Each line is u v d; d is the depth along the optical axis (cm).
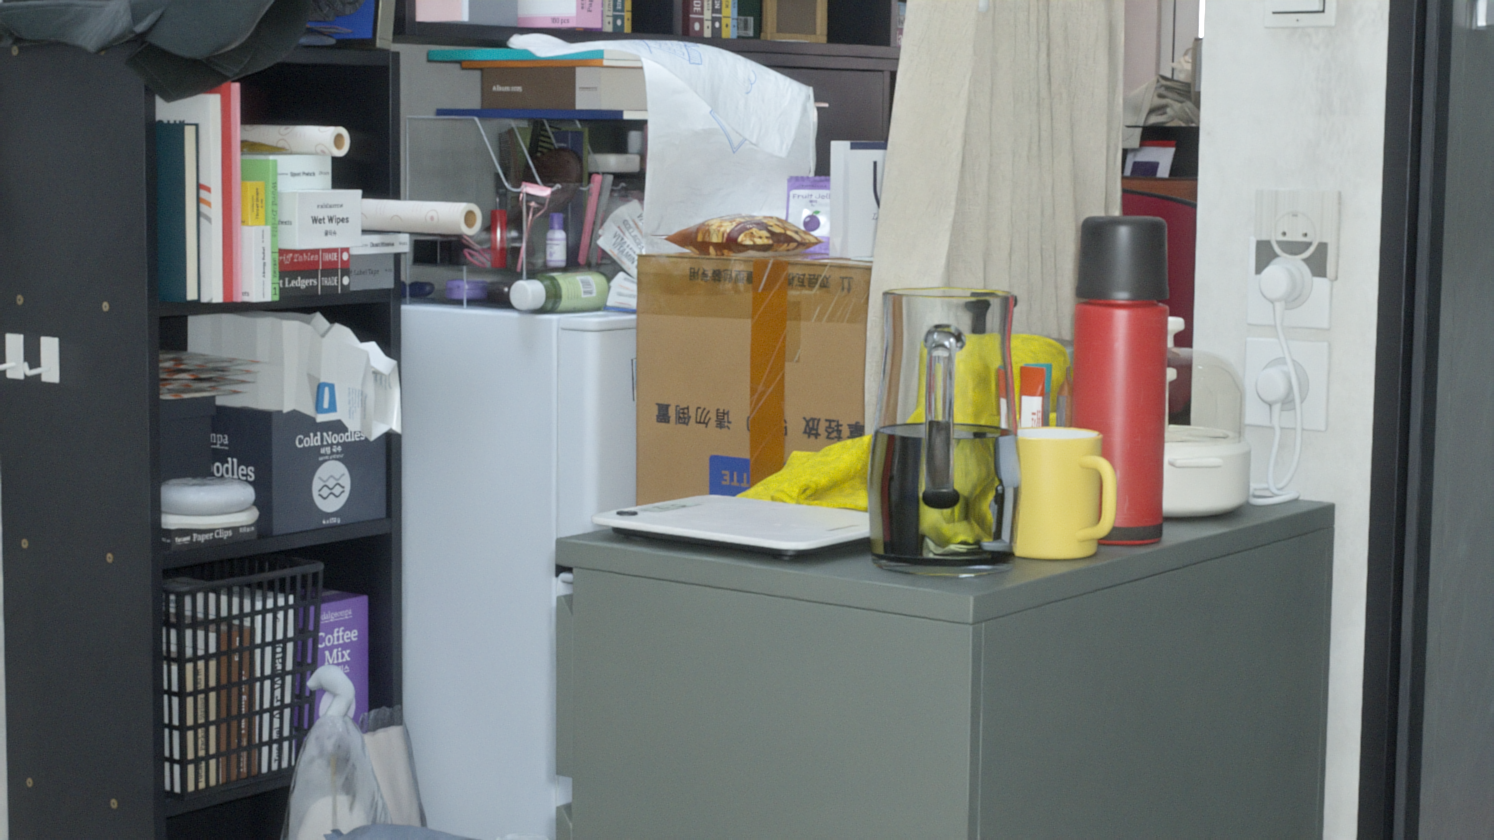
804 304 296.2
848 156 303.8
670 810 207.2
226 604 314.7
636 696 208.4
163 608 321.7
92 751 305.7
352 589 332.6
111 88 293.8
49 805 311.5
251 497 304.4
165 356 303.6
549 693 318.1
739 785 202.8
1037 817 198.3
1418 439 239.3
